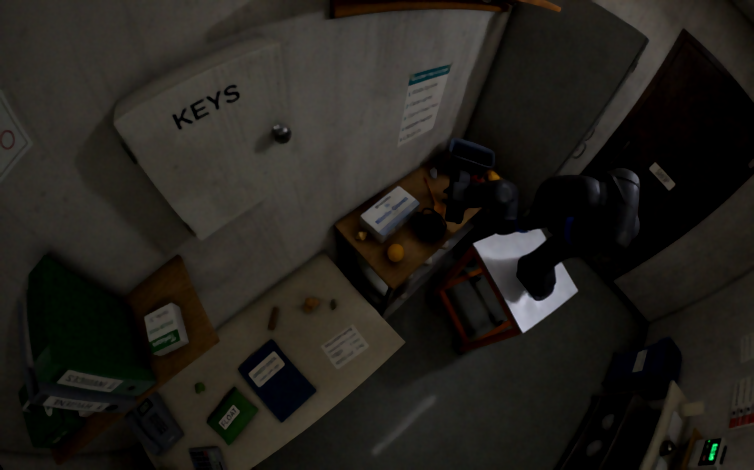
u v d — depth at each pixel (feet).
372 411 4.360
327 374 2.669
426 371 4.934
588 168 5.575
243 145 1.263
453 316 4.993
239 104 1.079
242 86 1.024
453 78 2.835
